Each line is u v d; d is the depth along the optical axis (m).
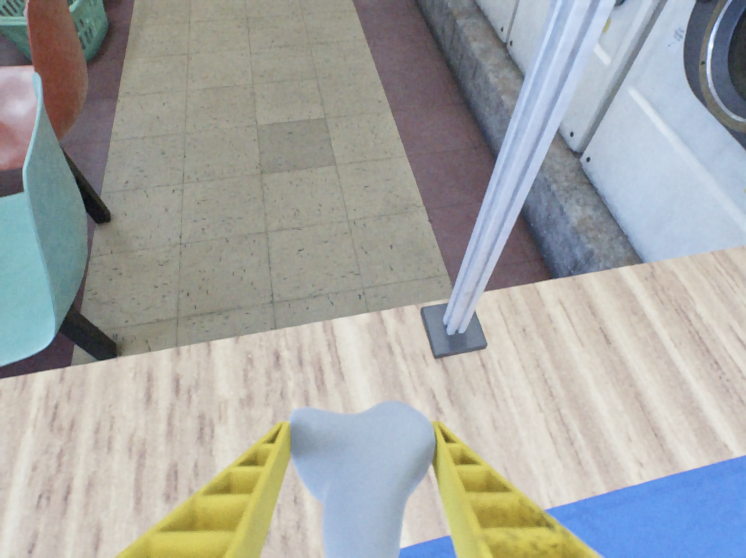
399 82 2.113
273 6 2.456
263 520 0.114
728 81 0.934
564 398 0.449
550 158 1.507
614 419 0.440
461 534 0.108
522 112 0.247
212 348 0.466
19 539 0.368
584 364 0.470
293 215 1.641
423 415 0.146
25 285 0.948
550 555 0.098
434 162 1.821
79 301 1.416
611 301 0.514
